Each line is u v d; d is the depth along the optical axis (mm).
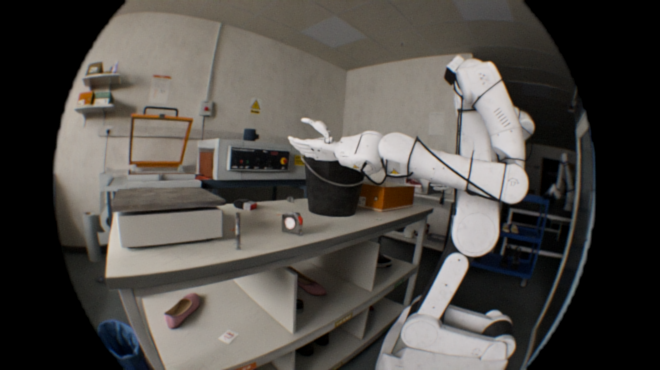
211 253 502
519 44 1634
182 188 690
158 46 1757
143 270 356
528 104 3340
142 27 1527
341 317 856
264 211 969
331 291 1037
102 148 1552
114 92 1533
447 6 1558
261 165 2073
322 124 640
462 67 492
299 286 1060
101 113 1471
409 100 3046
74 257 1193
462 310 794
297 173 2434
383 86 3321
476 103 478
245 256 515
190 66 2083
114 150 1660
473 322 754
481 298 1609
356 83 3667
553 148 6262
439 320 713
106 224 1254
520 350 806
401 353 707
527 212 2183
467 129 652
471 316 761
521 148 414
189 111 2187
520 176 413
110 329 551
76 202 1339
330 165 921
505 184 432
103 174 1175
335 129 3781
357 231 801
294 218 701
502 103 424
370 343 1104
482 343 592
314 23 2297
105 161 1598
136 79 1686
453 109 2621
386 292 1106
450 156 512
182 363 464
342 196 955
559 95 2215
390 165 588
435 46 2434
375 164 586
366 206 1198
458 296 1693
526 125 740
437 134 2797
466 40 2070
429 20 1897
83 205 1419
